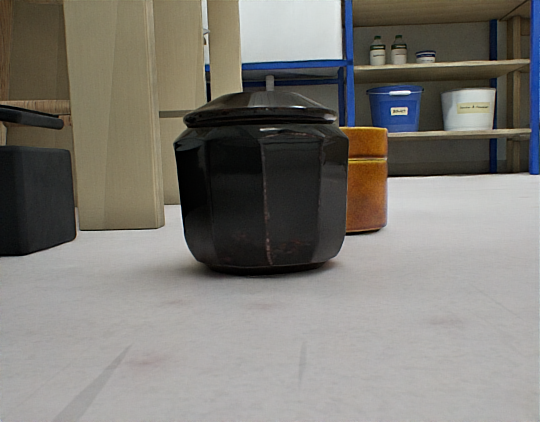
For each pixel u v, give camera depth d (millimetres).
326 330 230
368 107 3016
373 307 265
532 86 2410
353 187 523
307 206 337
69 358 205
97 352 211
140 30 621
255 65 2453
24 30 1064
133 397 168
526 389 165
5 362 203
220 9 1651
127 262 417
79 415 157
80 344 221
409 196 1130
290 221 335
